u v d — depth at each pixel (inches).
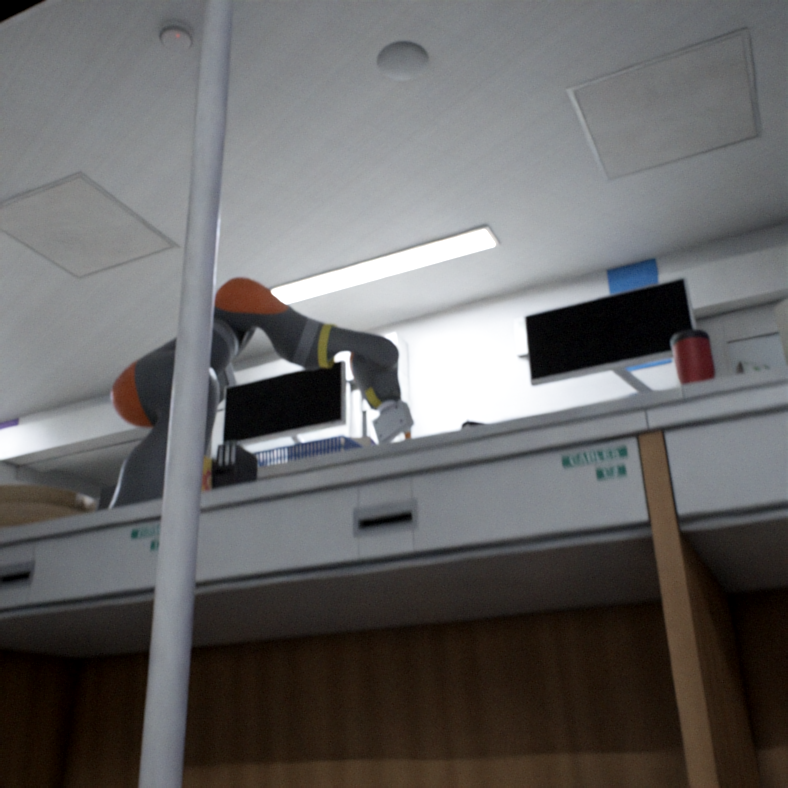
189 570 19.52
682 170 140.02
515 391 166.70
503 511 47.17
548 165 137.86
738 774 45.65
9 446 216.67
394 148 132.99
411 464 50.18
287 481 53.62
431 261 162.08
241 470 58.39
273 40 112.57
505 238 156.78
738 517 42.51
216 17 26.01
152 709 18.20
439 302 177.88
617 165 138.17
